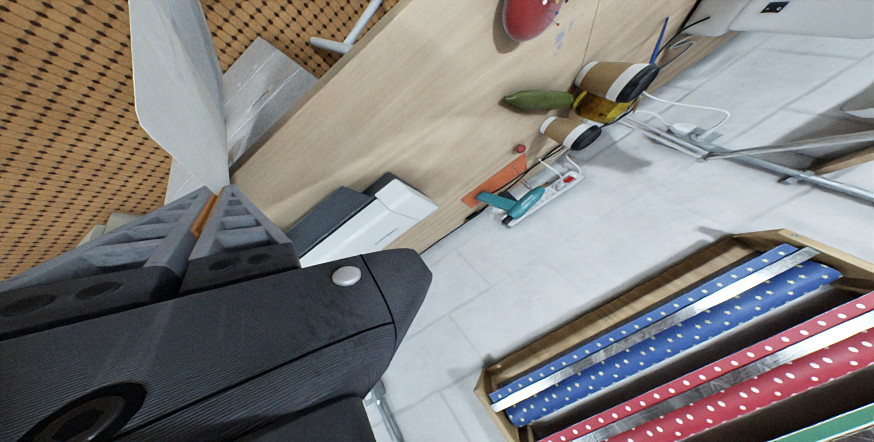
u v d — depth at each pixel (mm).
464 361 621
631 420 382
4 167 516
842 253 346
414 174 358
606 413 400
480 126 343
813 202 445
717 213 501
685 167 556
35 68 433
